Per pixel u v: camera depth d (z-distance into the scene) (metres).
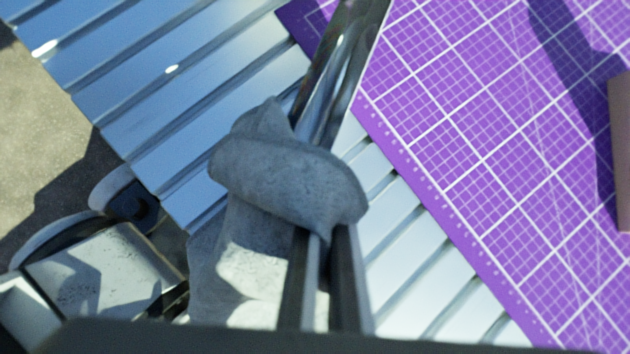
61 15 0.281
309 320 0.073
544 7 0.343
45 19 0.279
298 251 0.100
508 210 0.297
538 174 0.307
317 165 0.115
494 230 0.292
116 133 0.269
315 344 0.054
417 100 0.306
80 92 0.272
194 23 0.295
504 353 0.055
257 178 0.122
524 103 0.319
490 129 0.310
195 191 0.269
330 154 0.117
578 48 0.339
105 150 0.988
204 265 0.248
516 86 0.322
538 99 0.322
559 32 0.340
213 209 0.280
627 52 0.346
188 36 0.292
